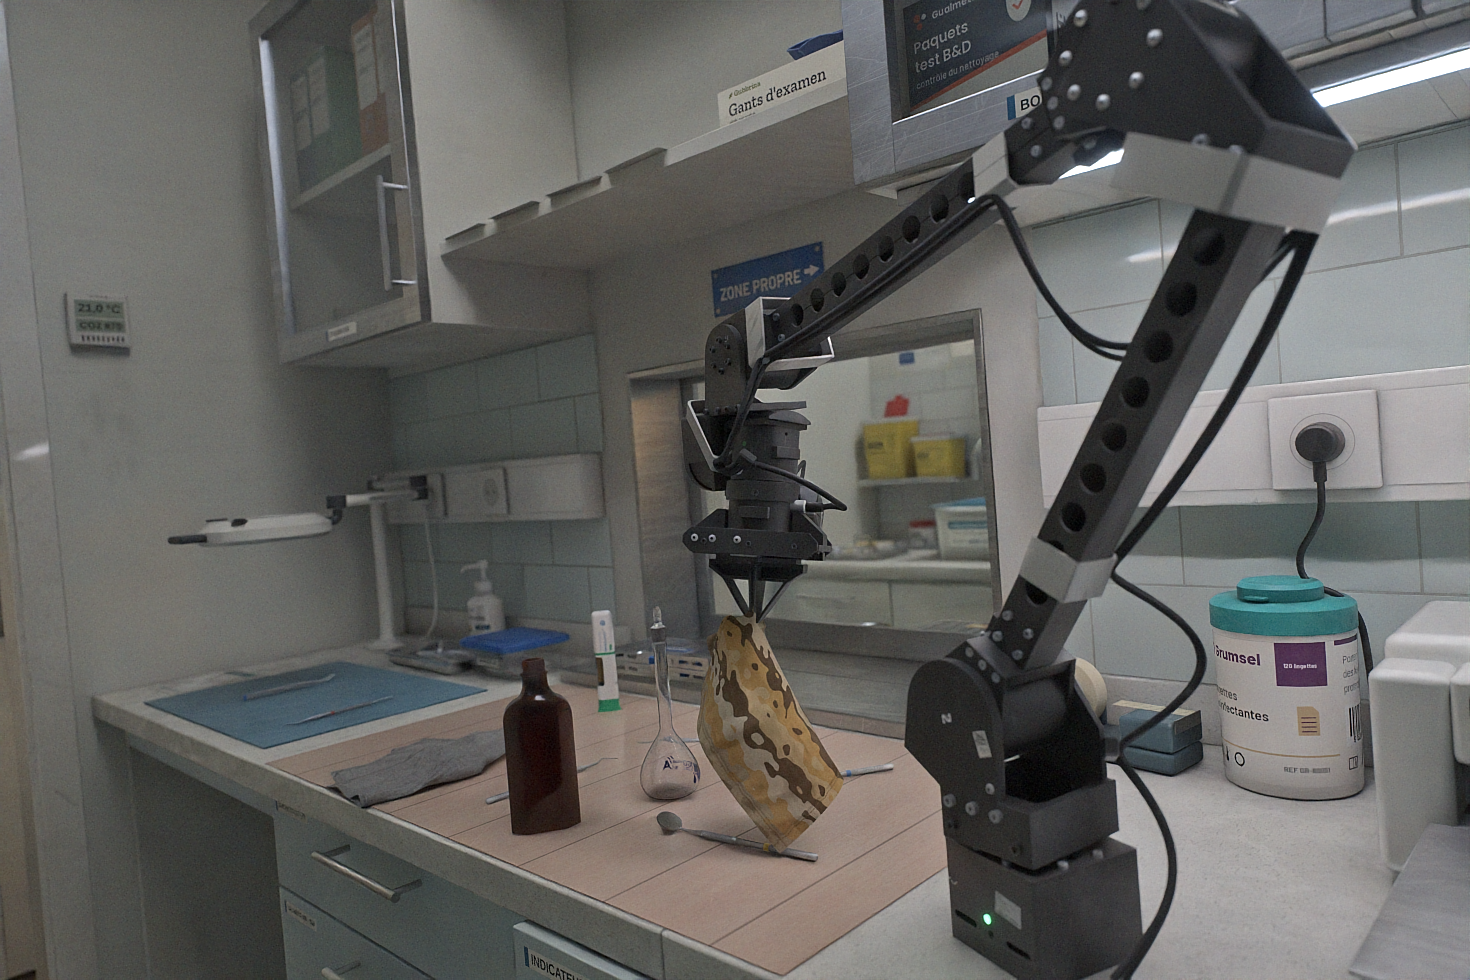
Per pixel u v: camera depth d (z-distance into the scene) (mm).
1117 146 543
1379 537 877
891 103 843
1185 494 951
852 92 868
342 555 2049
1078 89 505
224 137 1914
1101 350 564
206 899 1819
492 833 890
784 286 1337
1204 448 550
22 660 1648
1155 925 559
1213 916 644
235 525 1467
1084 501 554
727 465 842
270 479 1950
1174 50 462
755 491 801
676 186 1177
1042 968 569
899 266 633
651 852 818
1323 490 847
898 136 839
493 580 1893
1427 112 788
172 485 1823
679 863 791
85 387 1730
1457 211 823
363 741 1249
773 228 1348
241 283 1926
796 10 1294
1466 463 797
